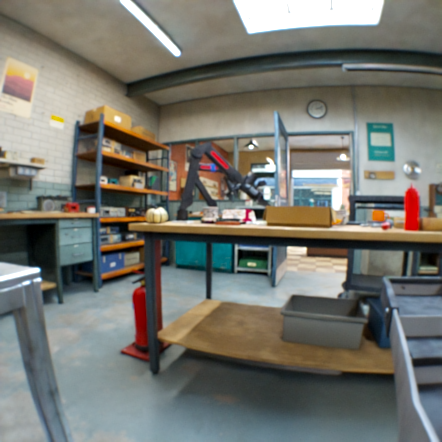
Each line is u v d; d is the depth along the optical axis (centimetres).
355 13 206.6
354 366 97.0
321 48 264.3
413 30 192.9
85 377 114.8
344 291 235.5
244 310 171.7
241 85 379.9
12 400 83.9
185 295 268.8
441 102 297.8
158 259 146.2
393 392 99.7
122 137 340.3
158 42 264.0
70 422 81.3
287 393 110.5
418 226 89.5
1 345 127.4
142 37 251.4
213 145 722.6
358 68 259.7
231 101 412.0
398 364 16.6
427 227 85.7
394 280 36.9
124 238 338.8
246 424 90.7
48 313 191.1
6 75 187.7
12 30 178.0
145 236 122.1
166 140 456.2
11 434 64.4
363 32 219.8
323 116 364.3
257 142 714.9
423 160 316.7
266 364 138.2
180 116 444.9
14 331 149.5
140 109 406.5
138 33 243.2
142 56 291.7
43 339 37.7
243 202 413.7
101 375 118.8
